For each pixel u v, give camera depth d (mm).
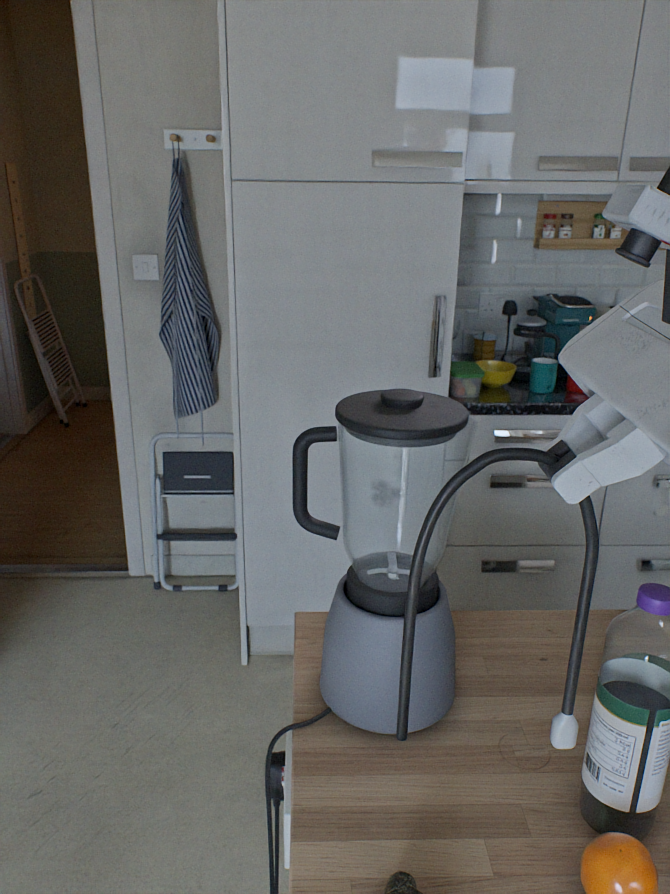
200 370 2540
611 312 438
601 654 1035
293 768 833
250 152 1866
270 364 2067
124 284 2540
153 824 1852
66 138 4483
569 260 2557
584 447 391
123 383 2653
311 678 977
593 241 2472
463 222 2498
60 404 4492
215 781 1981
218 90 2334
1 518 3396
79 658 2457
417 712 863
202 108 2350
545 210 2486
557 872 717
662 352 360
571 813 782
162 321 2553
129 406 2686
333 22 1769
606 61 2056
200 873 1728
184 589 2829
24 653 2479
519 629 1087
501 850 739
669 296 353
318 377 2086
